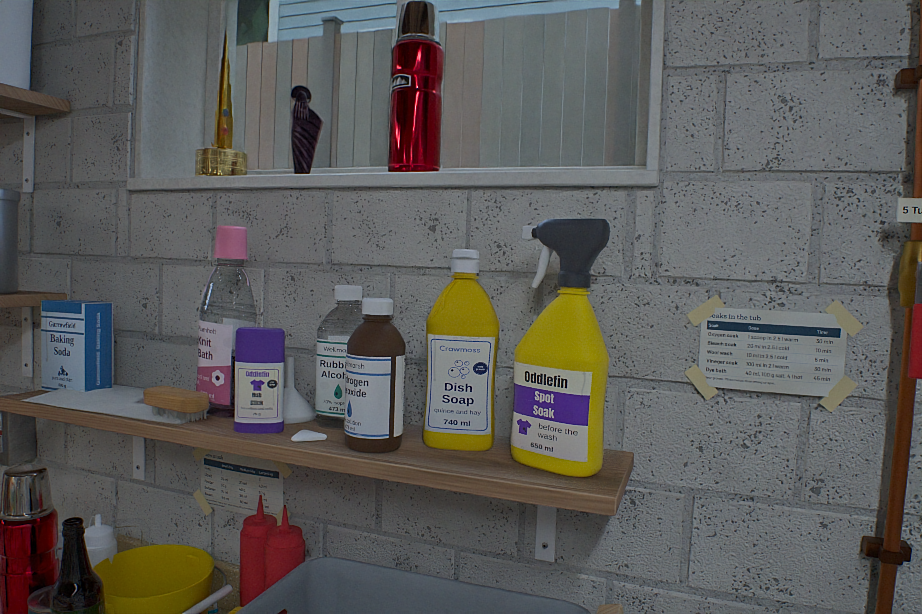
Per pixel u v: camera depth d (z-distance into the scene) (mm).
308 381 920
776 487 718
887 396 675
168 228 997
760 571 726
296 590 771
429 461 703
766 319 709
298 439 756
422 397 861
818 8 685
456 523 852
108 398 913
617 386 778
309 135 1011
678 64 735
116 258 1043
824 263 693
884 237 671
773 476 719
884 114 666
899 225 666
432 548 866
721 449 737
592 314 674
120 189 1030
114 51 1029
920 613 670
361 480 899
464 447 746
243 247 858
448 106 4833
